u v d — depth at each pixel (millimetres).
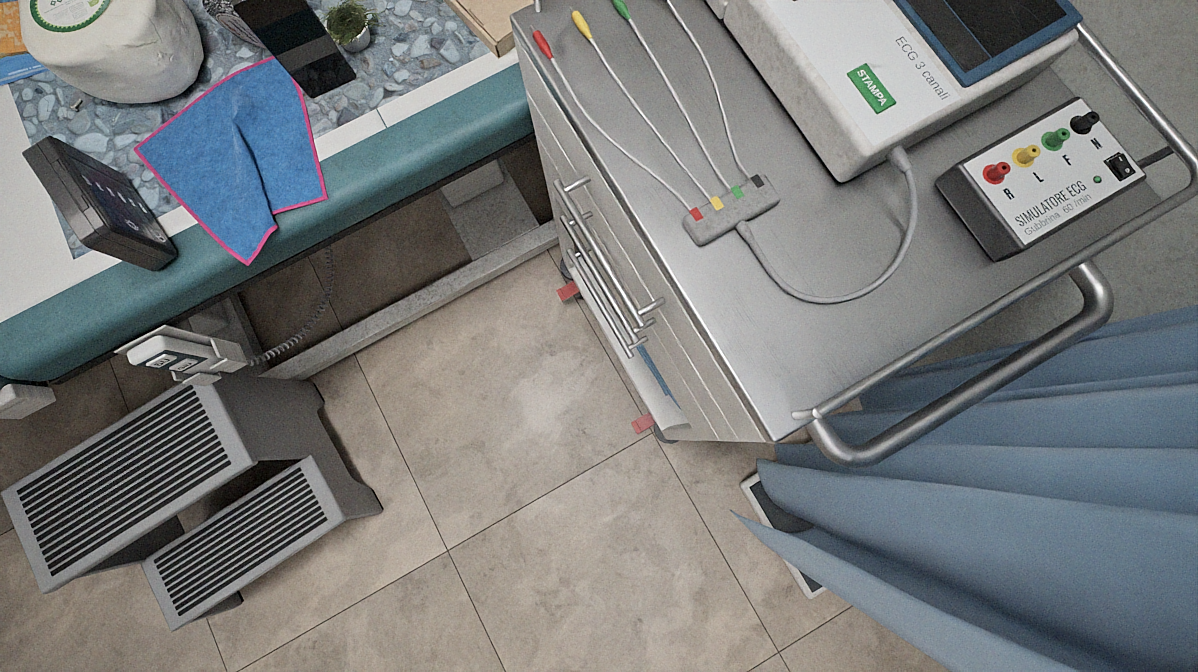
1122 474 326
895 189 477
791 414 440
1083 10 495
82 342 688
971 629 320
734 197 464
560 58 510
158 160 715
